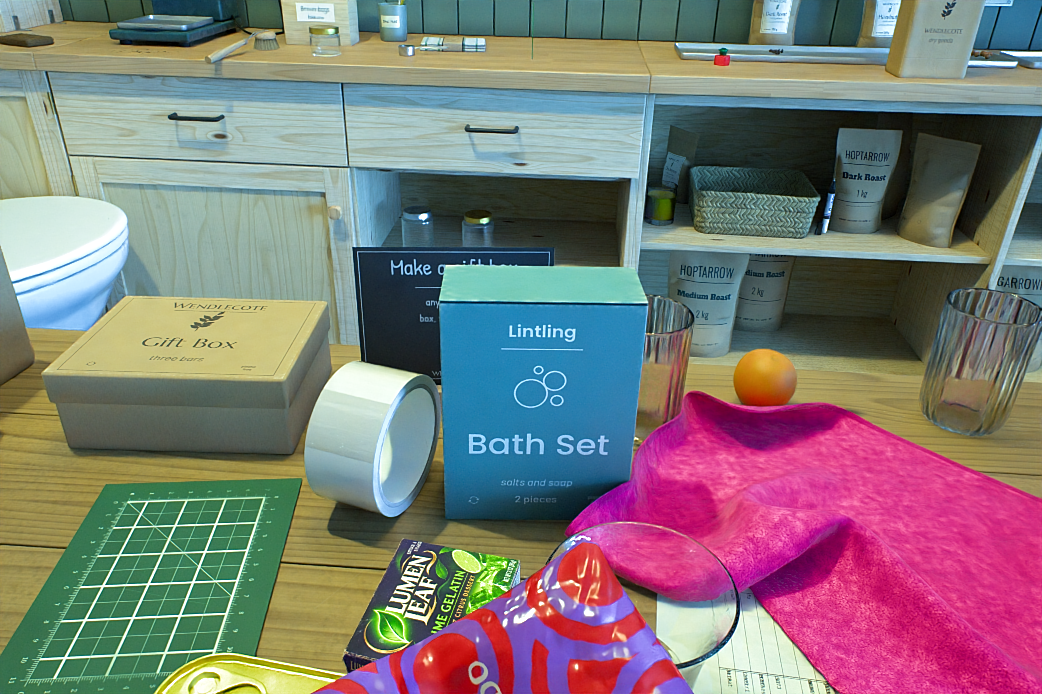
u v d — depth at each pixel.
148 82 1.800
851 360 2.219
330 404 0.490
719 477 0.569
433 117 1.787
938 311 2.138
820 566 0.484
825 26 2.080
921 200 1.916
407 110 1.784
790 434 0.618
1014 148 1.817
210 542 0.500
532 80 1.704
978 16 1.629
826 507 0.540
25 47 1.812
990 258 1.886
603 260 2.113
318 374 0.649
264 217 1.941
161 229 1.978
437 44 1.895
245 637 0.436
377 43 1.999
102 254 1.688
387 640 0.403
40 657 0.423
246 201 1.925
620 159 1.800
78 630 0.439
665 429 0.588
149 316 0.634
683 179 2.168
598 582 0.321
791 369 0.623
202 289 2.049
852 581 0.471
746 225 1.966
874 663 0.427
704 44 1.995
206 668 0.323
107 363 0.568
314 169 1.866
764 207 1.933
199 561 0.486
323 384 0.665
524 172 1.831
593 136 1.780
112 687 0.407
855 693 0.408
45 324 1.638
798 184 2.098
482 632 0.318
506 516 0.525
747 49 1.992
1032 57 1.951
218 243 1.984
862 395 0.675
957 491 0.561
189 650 0.428
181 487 0.547
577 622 0.310
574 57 1.866
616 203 2.354
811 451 0.599
